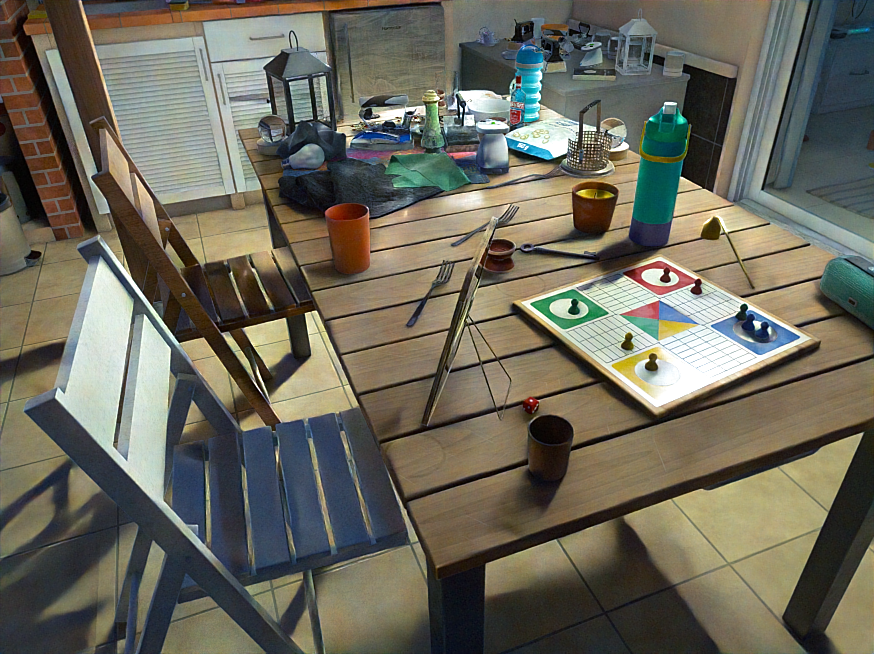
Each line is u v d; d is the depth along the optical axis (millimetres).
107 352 900
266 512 1091
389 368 950
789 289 1103
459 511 730
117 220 2209
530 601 1465
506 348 983
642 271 1141
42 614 1468
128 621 1281
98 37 2722
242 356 2262
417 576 1525
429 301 1100
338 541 1039
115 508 1716
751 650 1360
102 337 906
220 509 1098
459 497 747
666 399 859
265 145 1710
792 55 2834
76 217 3029
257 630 1001
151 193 1709
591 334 986
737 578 1500
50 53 2675
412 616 1442
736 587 1481
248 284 1723
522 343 993
